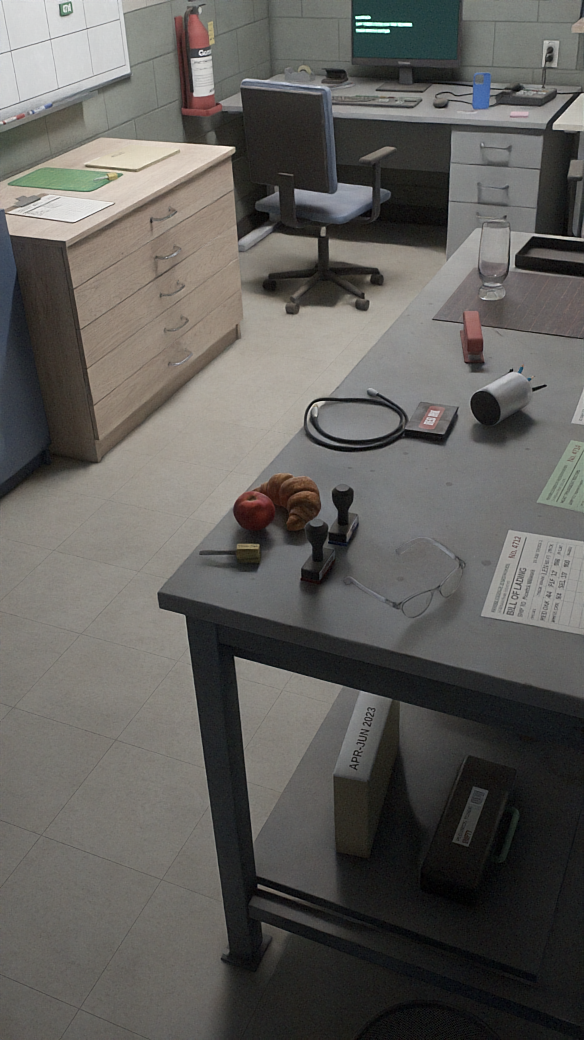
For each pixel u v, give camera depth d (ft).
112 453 11.863
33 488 11.287
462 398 6.299
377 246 17.408
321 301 15.461
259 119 13.751
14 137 12.166
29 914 6.776
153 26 14.342
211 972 6.375
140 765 7.831
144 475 11.421
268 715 8.220
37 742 8.077
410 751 6.940
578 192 15.926
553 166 15.406
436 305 7.545
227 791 5.534
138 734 8.104
